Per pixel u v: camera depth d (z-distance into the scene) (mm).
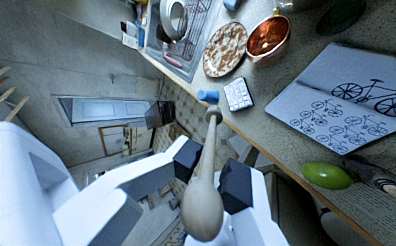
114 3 983
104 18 1008
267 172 1018
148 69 2151
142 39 958
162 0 345
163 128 2923
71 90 1592
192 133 1896
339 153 191
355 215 191
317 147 221
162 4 352
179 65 563
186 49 524
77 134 2101
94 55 1499
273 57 215
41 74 1292
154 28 880
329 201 216
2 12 886
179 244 1251
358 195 185
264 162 1018
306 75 213
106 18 1017
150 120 2488
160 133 3153
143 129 2962
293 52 231
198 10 408
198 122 1729
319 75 200
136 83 2135
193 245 282
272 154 289
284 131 262
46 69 1292
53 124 1726
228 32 328
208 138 51
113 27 1090
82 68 1508
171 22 400
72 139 2101
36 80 1297
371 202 175
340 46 176
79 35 1285
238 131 359
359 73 166
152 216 2406
